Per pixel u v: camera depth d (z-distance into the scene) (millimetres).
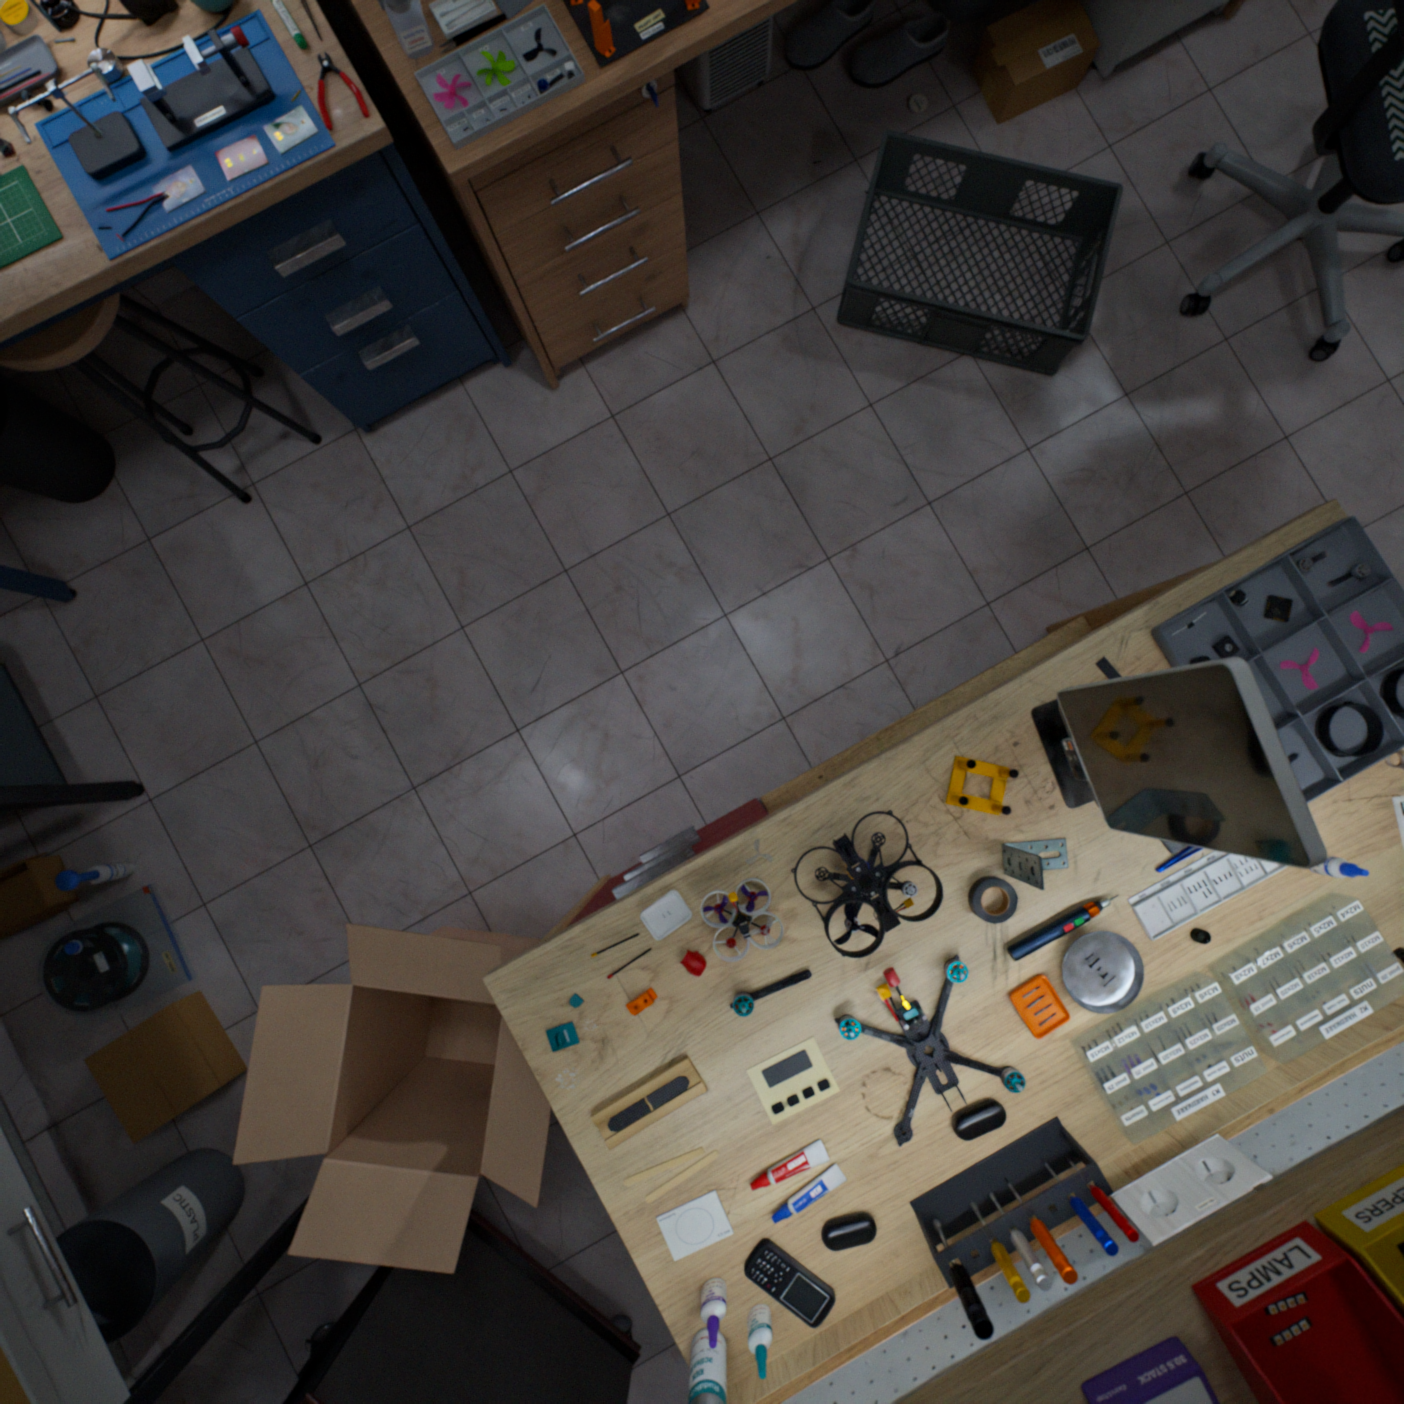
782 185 1890
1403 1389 545
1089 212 1796
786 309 1873
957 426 1856
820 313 1872
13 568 1690
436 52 1131
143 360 1867
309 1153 1318
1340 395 1859
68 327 1253
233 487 1783
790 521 1843
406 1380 1270
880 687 1820
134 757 1813
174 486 1849
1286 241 1762
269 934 1790
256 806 1806
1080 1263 820
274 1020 1294
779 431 1855
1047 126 1898
